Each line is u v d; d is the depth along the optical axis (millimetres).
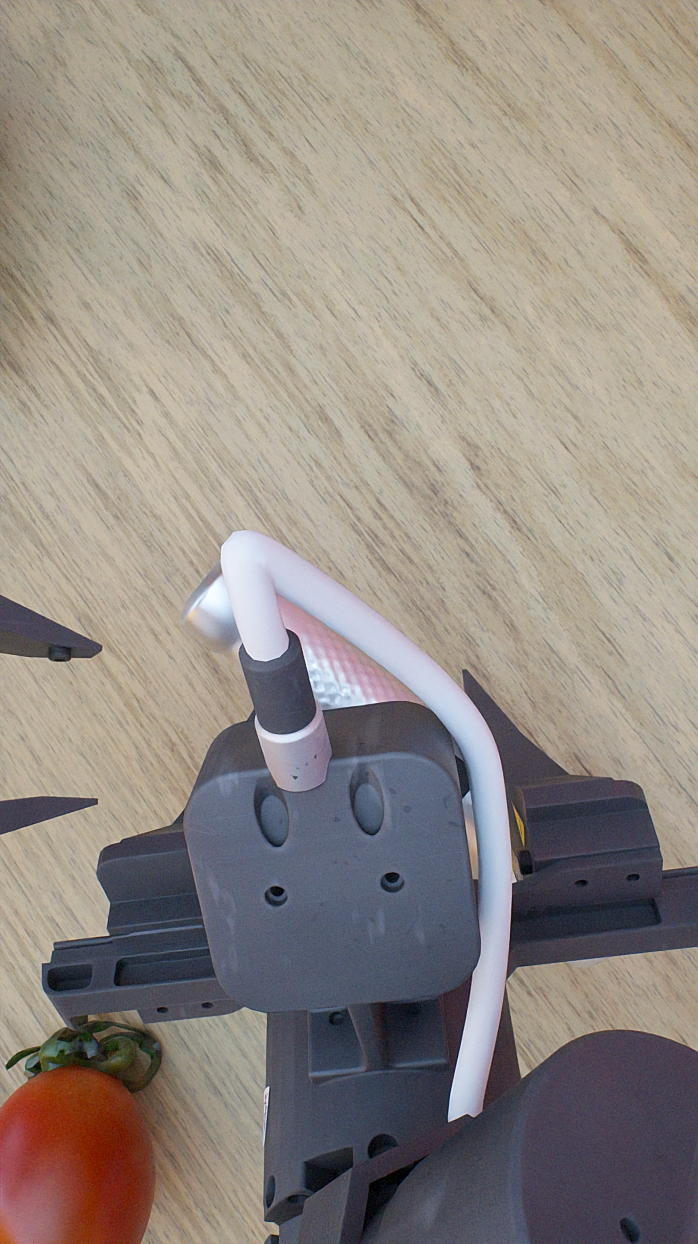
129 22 426
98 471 402
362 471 396
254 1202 365
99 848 384
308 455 398
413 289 404
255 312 406
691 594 382
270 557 150
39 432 406
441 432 396
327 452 398
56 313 412
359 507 394
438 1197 154
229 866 182
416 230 407
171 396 404
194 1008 284
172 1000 269
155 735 388
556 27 414
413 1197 163
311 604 160
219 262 410
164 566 396
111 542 398
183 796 384
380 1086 212
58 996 266
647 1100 156
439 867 181
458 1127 202
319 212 410
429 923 184
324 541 393
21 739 391
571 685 381
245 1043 372
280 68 419
